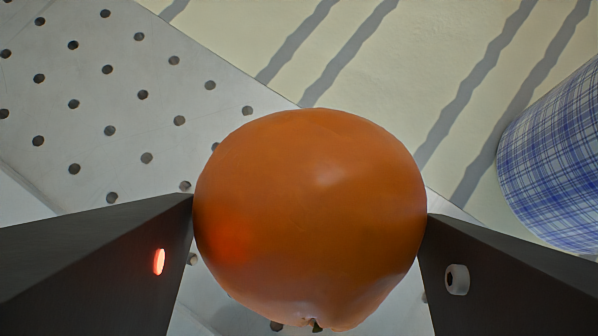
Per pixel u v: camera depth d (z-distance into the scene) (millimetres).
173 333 182
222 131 224
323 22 244
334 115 98
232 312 199
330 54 238
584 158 155
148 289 78
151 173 217
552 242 204
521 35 245
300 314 94
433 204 216
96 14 243
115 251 60
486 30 245
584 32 247
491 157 223
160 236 83
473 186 218
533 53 242
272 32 241
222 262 95
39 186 214
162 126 224
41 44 237
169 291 94
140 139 222
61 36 238
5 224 194
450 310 93
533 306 63
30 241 55
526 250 76
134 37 241
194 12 244
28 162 217
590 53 243
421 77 236
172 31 241
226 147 98
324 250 85
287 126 93
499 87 235
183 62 236
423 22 246
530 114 197
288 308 94
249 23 243
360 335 197
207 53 238
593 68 156
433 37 243
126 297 66
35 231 60
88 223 67
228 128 225
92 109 226
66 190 213
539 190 186
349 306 93
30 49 236
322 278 87
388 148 95
